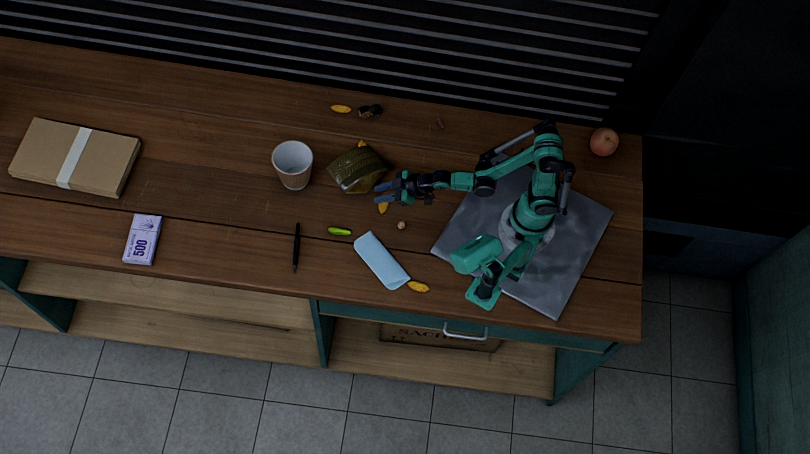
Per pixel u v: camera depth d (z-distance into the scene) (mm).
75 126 1891
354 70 2169
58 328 2464
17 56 1989
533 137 2062
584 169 2038
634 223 1987
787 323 2528
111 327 2536
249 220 1871
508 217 1889
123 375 2584
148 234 1808
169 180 1891
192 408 2564
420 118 2048
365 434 2592
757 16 1646
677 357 2832
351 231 1889
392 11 1904
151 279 2195
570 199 1982
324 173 1947
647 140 2137
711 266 2875
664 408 2746
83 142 1874
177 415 2550
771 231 2559
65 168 1840
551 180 1641
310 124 2002
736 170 2230
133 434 2510
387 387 2666
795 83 1838
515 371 2627
